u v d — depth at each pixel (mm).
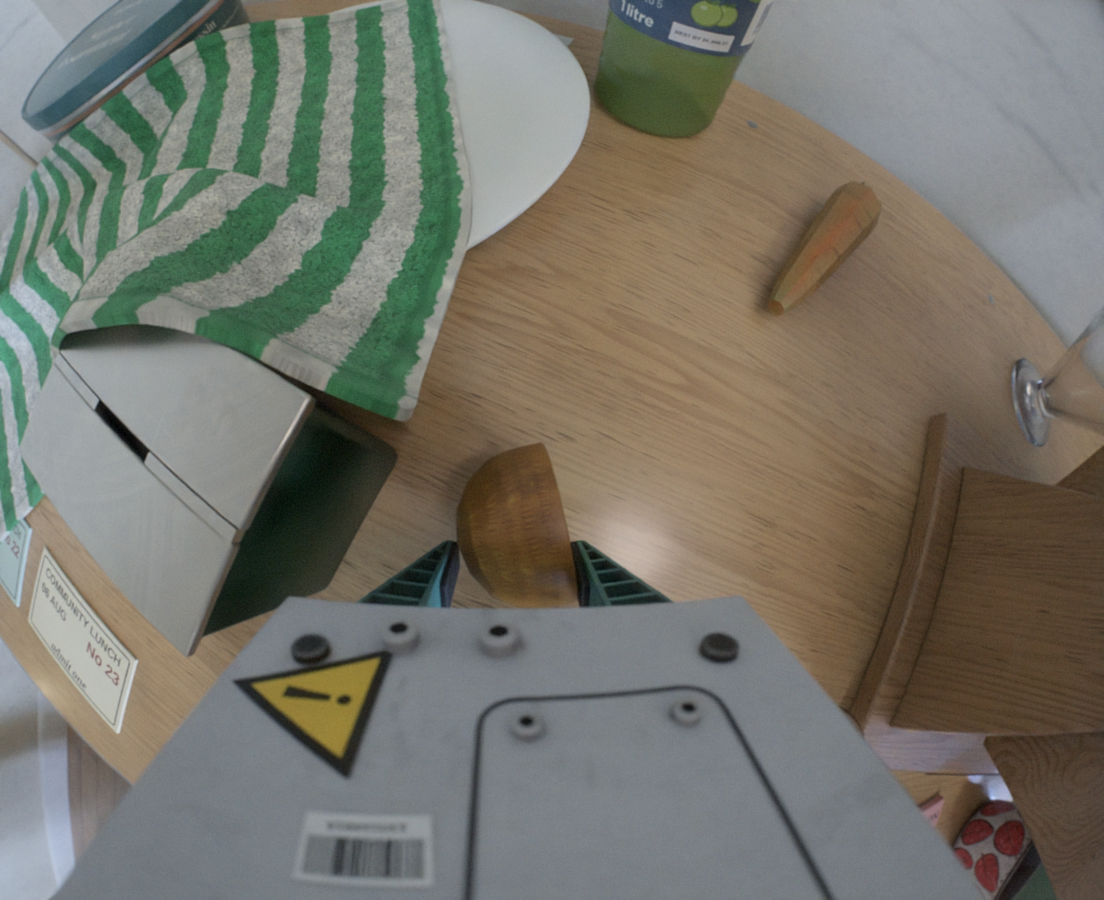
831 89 204
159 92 165
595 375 182
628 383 182
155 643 158
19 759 502
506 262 189
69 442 83
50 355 174
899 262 200
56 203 191
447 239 158
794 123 214
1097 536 71
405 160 183
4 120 244
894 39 137
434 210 162
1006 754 83
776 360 186
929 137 184
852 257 198
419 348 135
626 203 196
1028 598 99
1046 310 216
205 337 88
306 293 134
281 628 61
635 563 171
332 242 147
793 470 178
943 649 136
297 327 113
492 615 69
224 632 161
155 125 183
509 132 179
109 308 77
